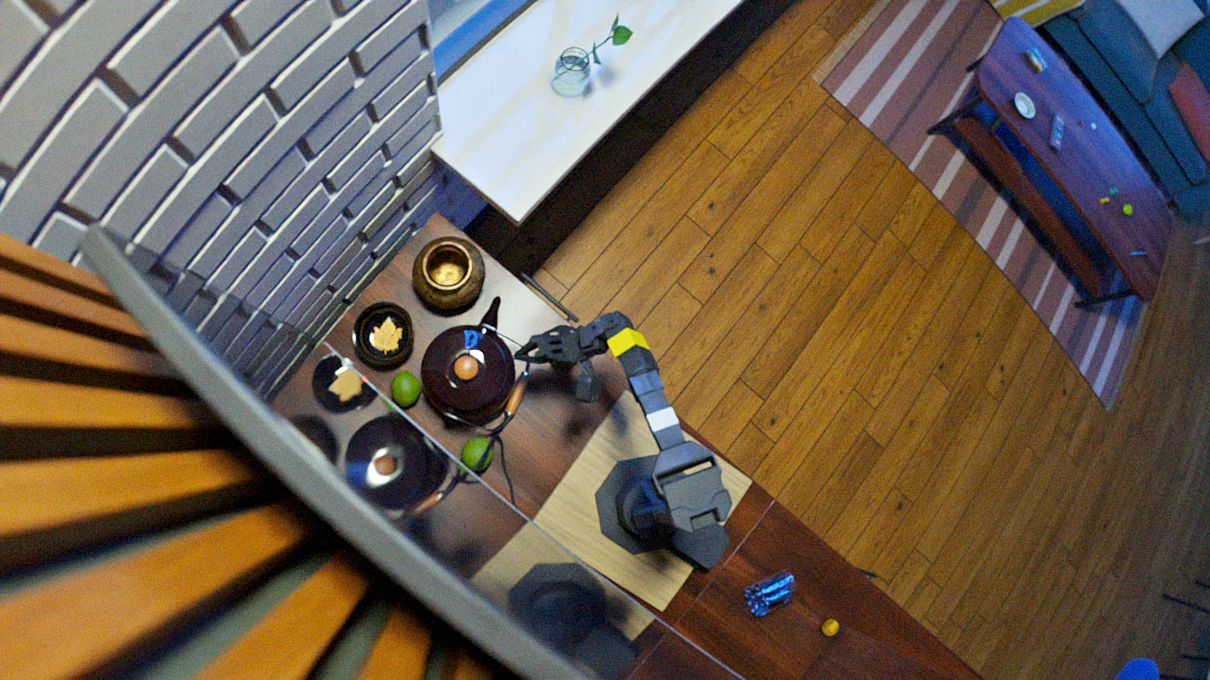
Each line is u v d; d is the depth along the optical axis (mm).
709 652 1425
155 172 551
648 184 2102
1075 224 2203
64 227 467
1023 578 2193
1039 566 2211
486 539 517
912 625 1507
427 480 562
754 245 2136
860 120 2250
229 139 631
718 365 2077
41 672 126
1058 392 2296
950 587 2135
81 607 170
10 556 169
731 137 2165
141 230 596
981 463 2200
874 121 2260
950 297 2241
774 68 2223
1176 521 2392
